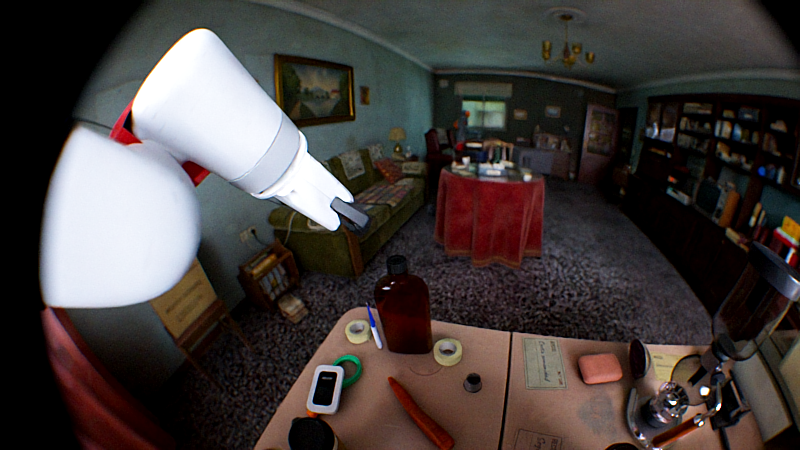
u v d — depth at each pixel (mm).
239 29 713
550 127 5019
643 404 329
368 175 2606
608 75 3058
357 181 2378
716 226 1476
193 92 55
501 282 1900
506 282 1901
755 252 130
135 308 585
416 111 4365
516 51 2946
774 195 772
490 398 384
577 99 4430
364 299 1706
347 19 1598
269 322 1439
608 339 1371
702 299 1583
